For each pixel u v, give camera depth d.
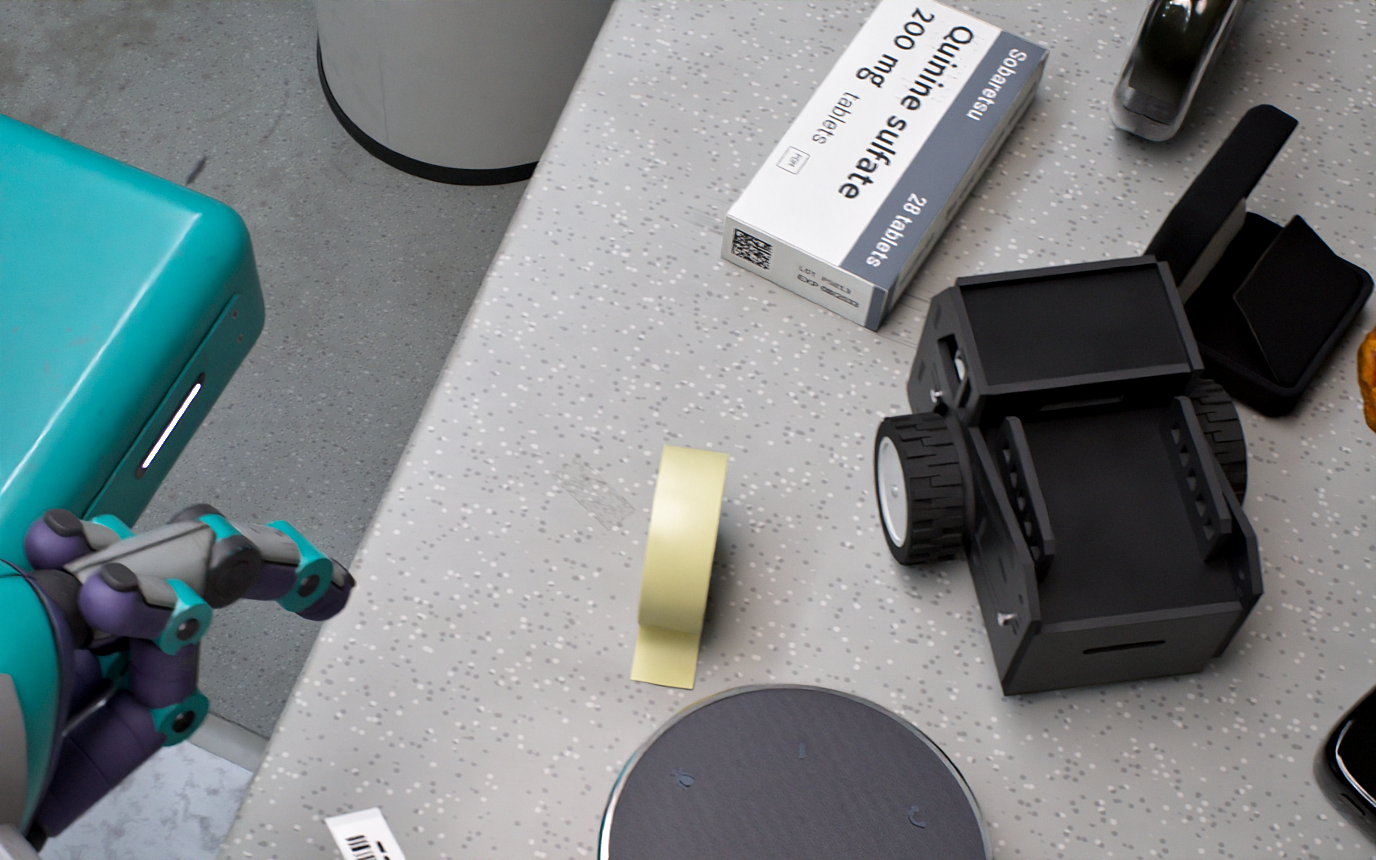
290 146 1.902
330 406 1.762
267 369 1.783
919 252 0.676
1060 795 0.600
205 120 1.921
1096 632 0.571
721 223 0.705
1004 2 0.749
